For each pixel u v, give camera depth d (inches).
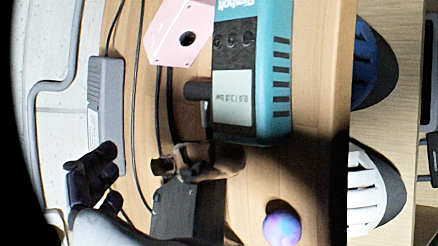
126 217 15.16
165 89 14.42
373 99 24.65
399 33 26.65
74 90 15.85
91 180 5.67
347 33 12.31
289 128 11.32
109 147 6.88
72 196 4.25
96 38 17.80
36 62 12.70
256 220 12.03
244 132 10.25
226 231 12.51
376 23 27.29
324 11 11.88
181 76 14.05
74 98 15.81
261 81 10.38
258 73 10.39
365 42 23.99
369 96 24.58
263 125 10.25
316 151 11.46
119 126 15.16
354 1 12.72
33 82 12.41
